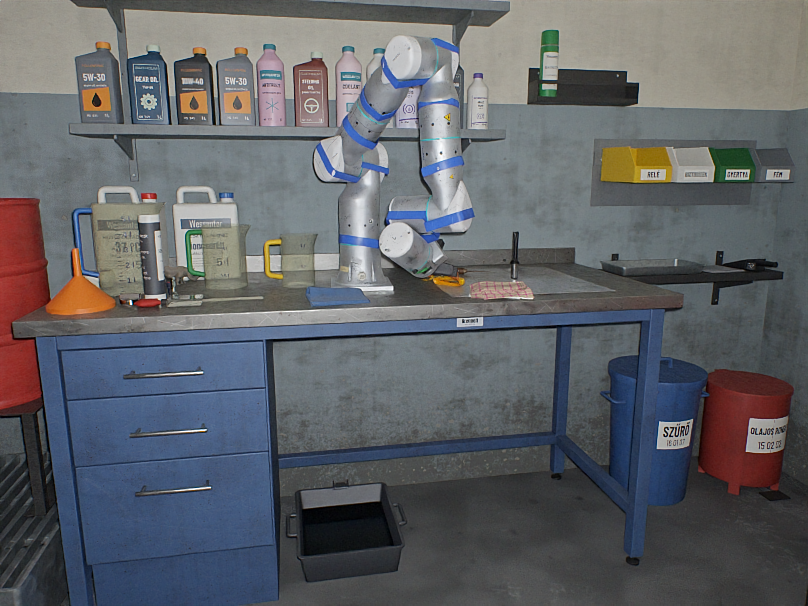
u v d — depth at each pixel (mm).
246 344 1555
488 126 2223
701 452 2489
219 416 1579
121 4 1858
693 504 2297
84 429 1520
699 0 2280
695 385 2167
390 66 1443
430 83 1490
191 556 1696
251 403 1589
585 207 2360
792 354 2481
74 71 1933
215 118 1940
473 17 2013
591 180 2342
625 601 1770
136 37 1947
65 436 1512
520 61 2198
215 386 1562
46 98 1933
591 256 2406
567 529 2134
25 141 1946
